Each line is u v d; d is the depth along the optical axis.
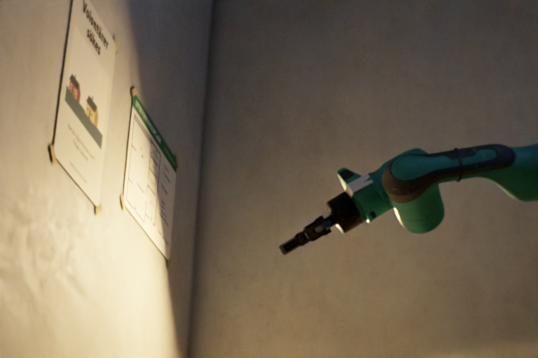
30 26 2.376
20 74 2.319
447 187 3.525
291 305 3.469
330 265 3.495
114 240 2.851
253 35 3.846
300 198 3.595
